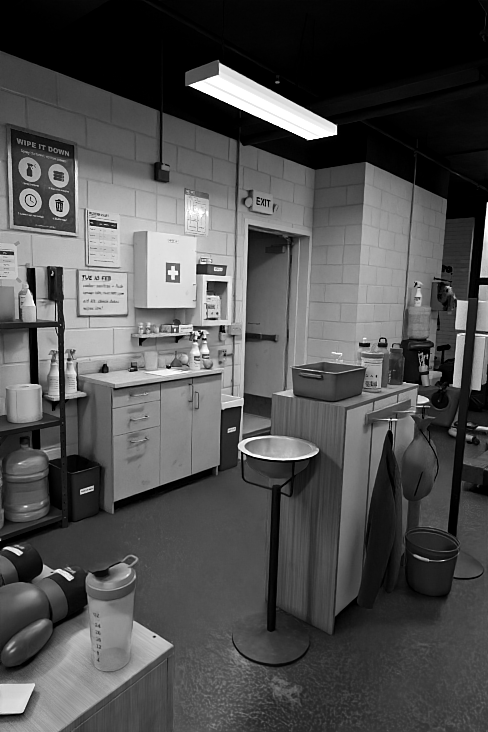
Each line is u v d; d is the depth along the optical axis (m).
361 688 1.937
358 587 2.393
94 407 3.408
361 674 2.009
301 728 1.751
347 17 3.370
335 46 3.731
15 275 3.115
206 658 2.073
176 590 2.540
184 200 4.088
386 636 2.239
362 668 2.042
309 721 1.781
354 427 2.175
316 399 2.226
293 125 3.390
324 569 2.229
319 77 4.128
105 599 0.926
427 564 2.519
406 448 2.660
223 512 3.458
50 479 3.364
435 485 4.069
